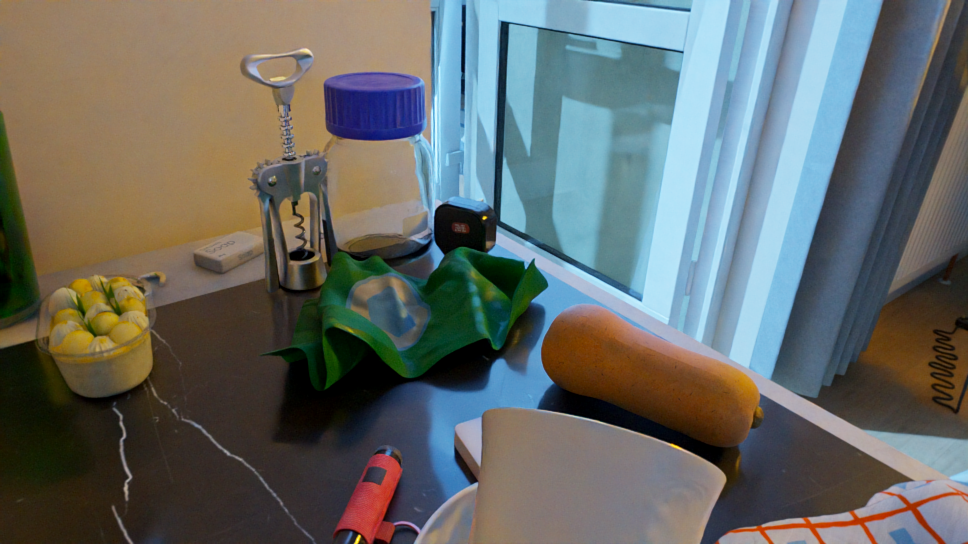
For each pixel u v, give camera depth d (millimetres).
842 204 1322
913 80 1177
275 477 351
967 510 315
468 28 2283
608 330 392
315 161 510
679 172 1539
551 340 400
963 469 1424
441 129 2455
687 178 1525
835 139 1250
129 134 591
